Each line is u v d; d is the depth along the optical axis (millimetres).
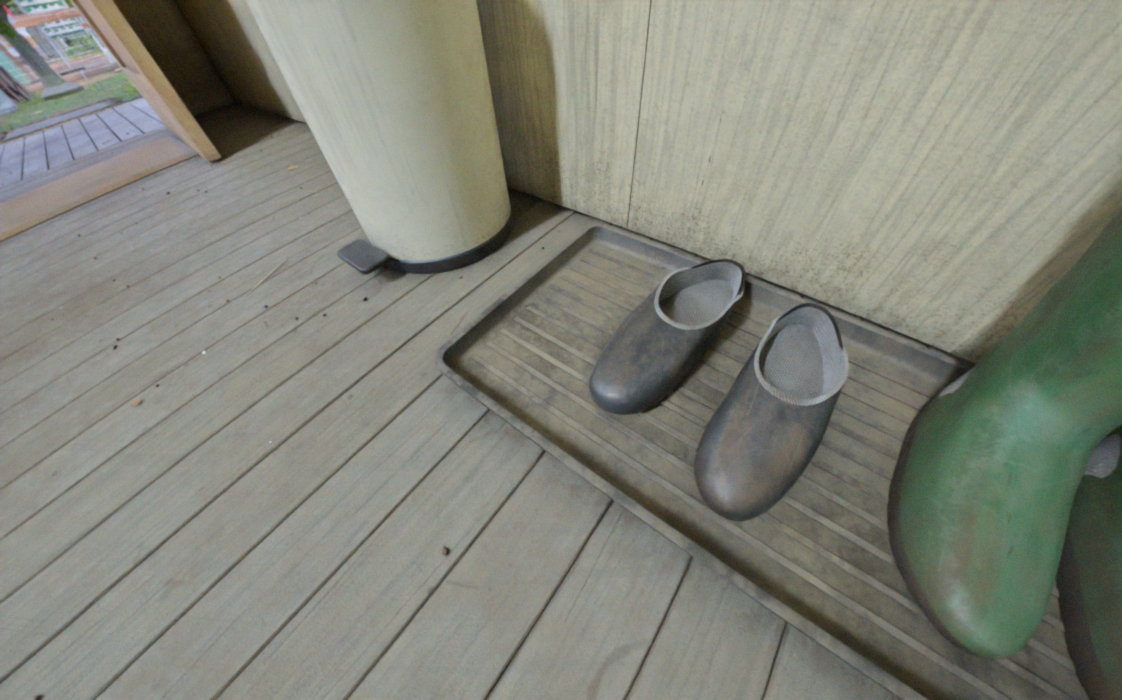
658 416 374
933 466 271
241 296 544
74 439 379
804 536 290
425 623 266
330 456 362
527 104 552
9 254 706
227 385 427
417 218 480
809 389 350
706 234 512
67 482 344
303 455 363
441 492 334
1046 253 290
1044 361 228
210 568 292
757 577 274
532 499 327
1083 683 206
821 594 263
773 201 424
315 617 269
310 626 265
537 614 269
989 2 224
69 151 1252
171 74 1230
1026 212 283
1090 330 198
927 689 219
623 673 243
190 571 290
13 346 494
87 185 926
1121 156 226
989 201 296
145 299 555
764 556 284
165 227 723
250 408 403
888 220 360
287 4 295
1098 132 227
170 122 1028
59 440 379
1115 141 224
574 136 540
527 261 568
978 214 308
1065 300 217
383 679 243
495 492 333
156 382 436
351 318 497
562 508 321
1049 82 229
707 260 551
